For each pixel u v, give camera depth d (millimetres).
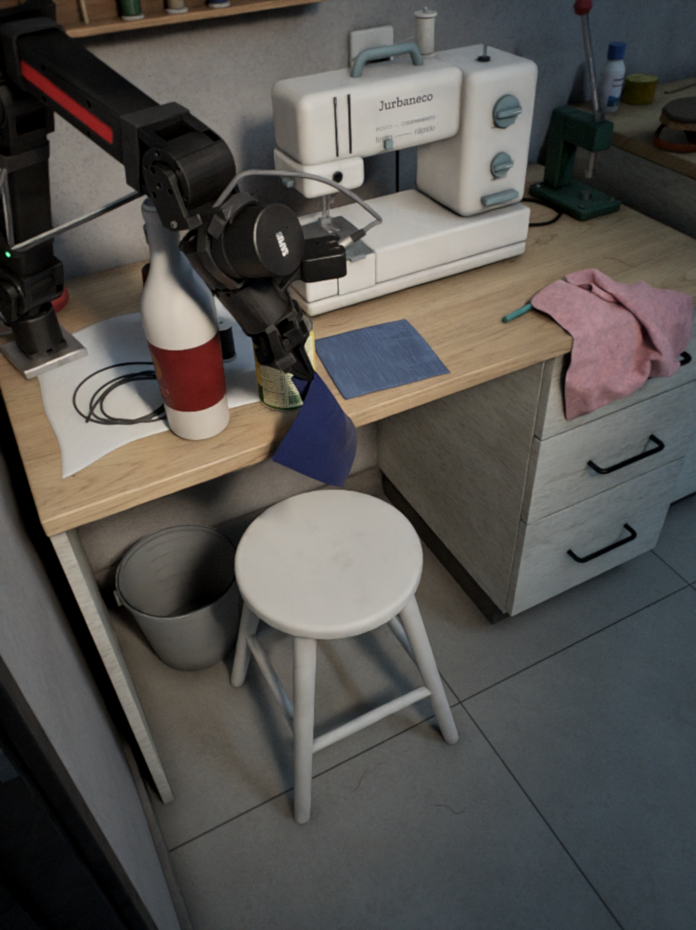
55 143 1127
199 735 1445
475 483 1442
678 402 1325
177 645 1468
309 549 1189
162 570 1601
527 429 1222
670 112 1258
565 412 1188
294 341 768
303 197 1364
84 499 849
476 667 1533
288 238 678
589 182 1484
